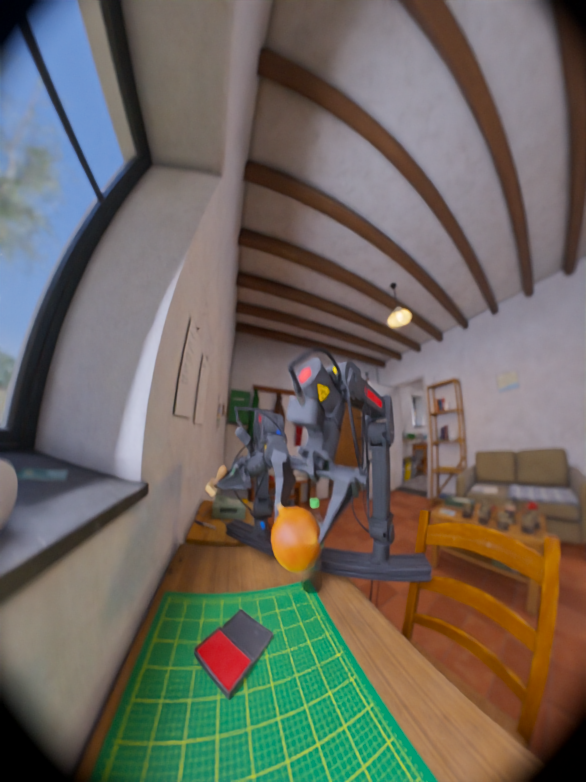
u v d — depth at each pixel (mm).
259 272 1888
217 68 235
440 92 392
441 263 1425
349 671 159
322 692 131
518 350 1346
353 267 1748
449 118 472
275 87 524
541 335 1054
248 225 1351
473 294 1646
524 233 697
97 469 231
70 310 245
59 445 191
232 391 2764
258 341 3278
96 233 282
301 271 1870
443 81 347
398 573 358
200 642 181
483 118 352
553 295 884
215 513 750
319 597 342
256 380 3115
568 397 738
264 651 195
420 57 306
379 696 112
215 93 291
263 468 448
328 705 112
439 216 937
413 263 1430
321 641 221
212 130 385
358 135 713
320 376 268
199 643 178
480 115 351
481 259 1195
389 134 622
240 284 1884
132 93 197
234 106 374
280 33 321
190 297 525
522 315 1283
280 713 102
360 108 541
